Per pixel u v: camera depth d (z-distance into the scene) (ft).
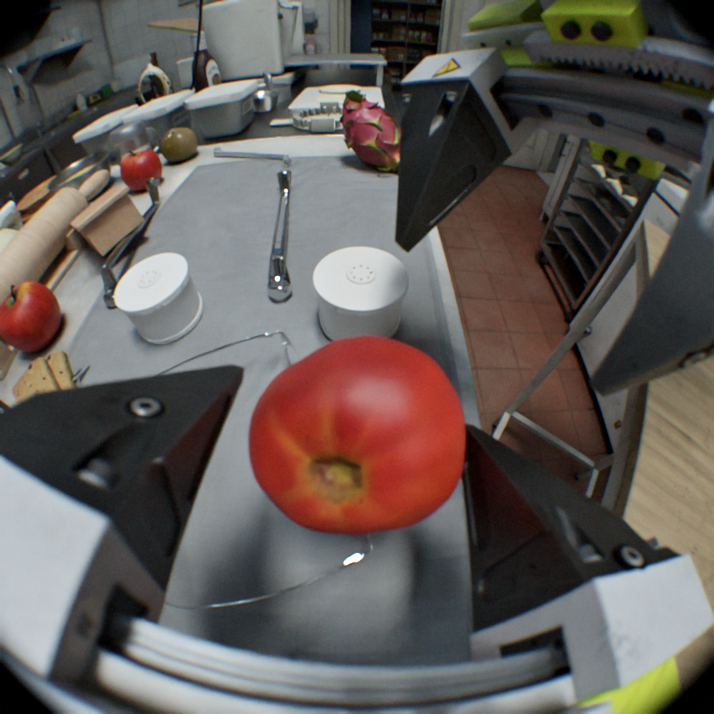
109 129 1.498
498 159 0.345
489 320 4.654
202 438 0.205
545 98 0.245
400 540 0.521
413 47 13.118
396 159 1.240
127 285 0.686
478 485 0.267
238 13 1.838
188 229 1.063
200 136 1.775
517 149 0.347
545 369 2.586
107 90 5.158
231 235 1.028
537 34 0.207
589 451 3.445
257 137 1.660
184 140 1.377
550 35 0.183
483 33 0.276
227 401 0.269
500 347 4.368
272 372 0.718
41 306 0.670
